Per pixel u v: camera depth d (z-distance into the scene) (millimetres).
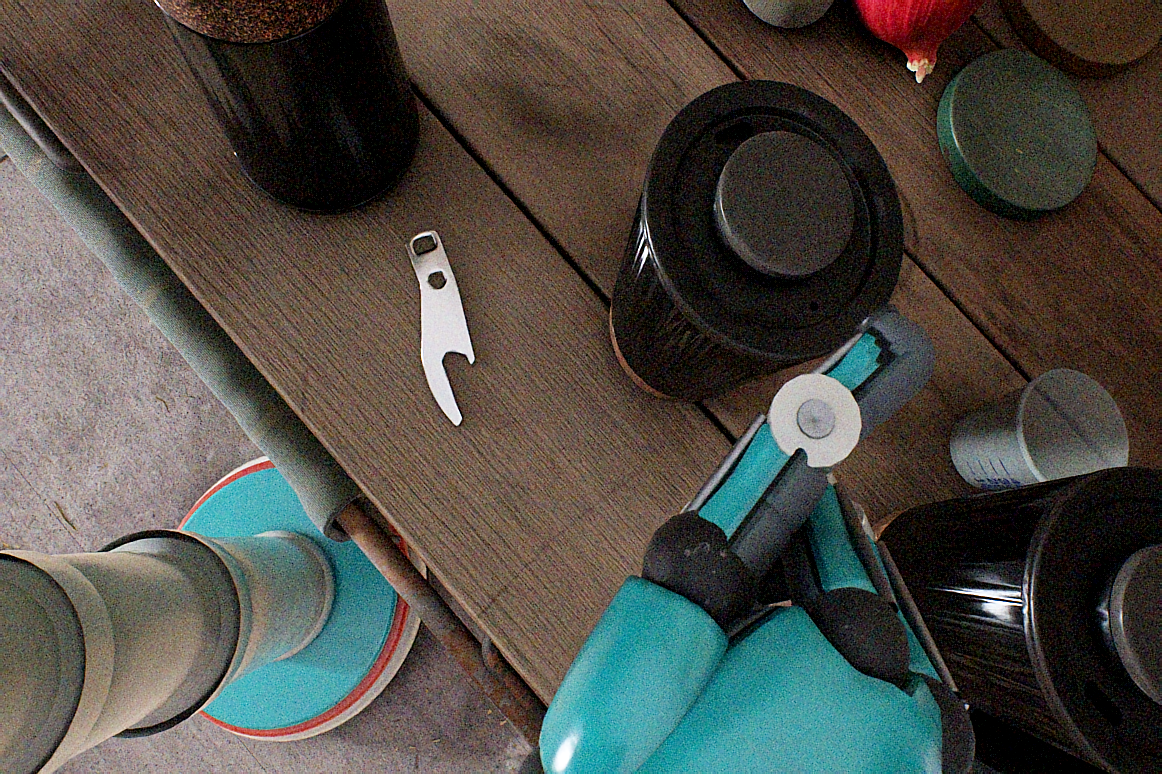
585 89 338
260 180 283
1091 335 352
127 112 302
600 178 329
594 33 346
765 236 190
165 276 531
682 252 197
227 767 1013
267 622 683
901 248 204
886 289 200
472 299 307
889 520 292
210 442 1103
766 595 108
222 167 303
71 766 985
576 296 315
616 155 333
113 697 430
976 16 386
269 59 211
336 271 301
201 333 525
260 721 899
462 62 332
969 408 333
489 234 315
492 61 334
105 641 412
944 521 247
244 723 896
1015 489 230
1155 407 349
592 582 289
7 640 353
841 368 84
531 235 318
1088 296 357
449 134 323
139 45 309
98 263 1136
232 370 520
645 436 306
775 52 360
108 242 527
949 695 74
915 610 89
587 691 73
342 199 289
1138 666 180
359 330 297
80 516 1054
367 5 225
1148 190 378
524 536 289
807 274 190
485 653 376
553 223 321
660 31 352
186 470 1089
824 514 88
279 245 300
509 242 315
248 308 292
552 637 282
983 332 346
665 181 197
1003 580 201
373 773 1039
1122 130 384
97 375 1099
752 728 65
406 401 294
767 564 80
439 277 307
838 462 79
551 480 296
